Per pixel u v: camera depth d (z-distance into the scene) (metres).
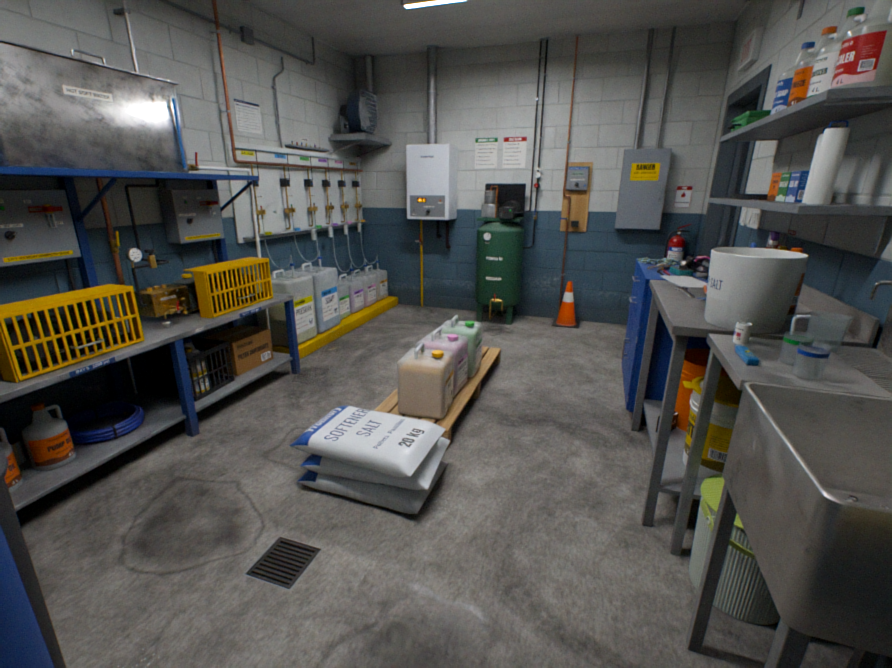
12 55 1.785
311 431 2.078
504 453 2.430
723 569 1.484
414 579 1.646
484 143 4.658
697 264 2.627
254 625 1.472
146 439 2.328
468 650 1.394
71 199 2.355
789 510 0.829
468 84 4.545
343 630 1.456
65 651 1.388
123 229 2.694
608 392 3.161
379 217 5.306
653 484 1.843
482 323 4.769
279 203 3.943
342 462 2.026
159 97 2.381
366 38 4.179
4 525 0.922
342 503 2.042
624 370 3.112
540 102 4.376
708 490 1.570
